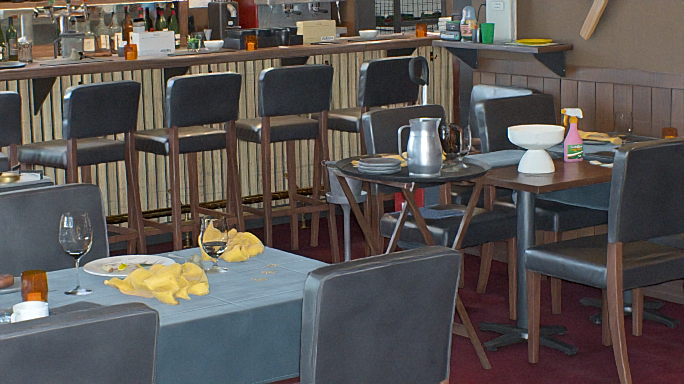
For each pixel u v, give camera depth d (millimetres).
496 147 7039
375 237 6742
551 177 5942
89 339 3204
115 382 3282
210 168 8687
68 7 10137
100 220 4931
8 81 7886
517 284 6312
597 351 6181
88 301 4085
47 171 8075
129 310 3250
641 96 6983
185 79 7203
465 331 5926
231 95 7410
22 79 7546
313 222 8338
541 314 6791
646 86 6963
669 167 5593
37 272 4786
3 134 6724
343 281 3598
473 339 5904
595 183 5939
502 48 7354
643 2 6905
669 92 6844
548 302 7005
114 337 3242
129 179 7208
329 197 6371
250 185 8875
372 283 3654
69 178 6963
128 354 3280
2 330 3100
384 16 11692
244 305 4000
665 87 6860
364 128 6697
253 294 4120
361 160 5847
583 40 7239
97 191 4932
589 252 5807
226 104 7409
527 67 7574
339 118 8072
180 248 7330
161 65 8001
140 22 10378
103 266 4410
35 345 3131
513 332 6313
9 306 4050
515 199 6745
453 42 7643
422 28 11811
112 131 7076
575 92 7324
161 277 4053
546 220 6732
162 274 4058
